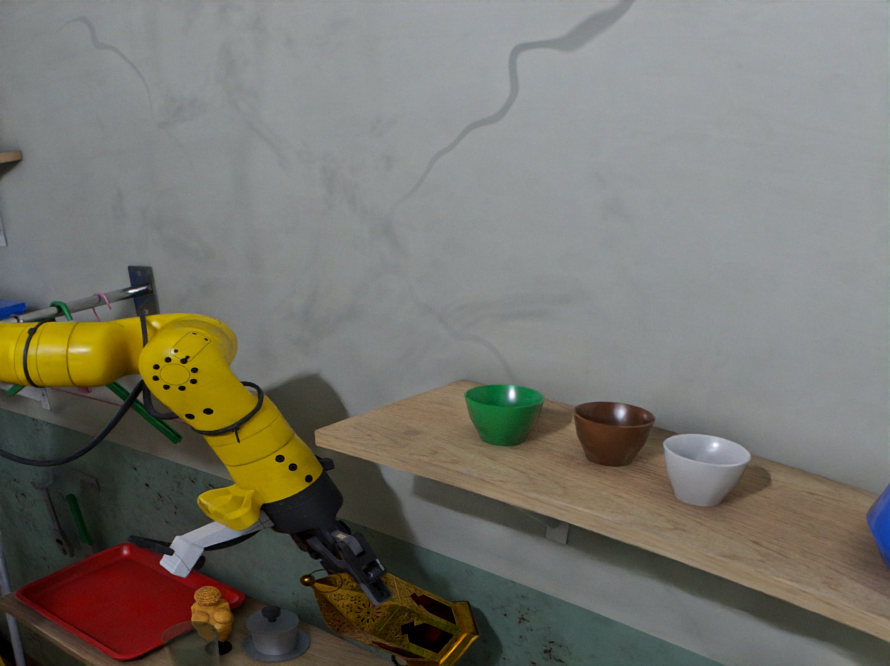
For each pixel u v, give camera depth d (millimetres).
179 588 1396
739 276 554
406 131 656
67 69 863
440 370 830
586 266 641
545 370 744
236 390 689
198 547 778
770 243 518
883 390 531
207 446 1196
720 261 557
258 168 798
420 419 728
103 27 775
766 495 586
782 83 421
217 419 711
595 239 617
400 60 601
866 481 586
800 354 562
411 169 684
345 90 660
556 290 678
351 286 833
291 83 690
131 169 923
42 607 1379
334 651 1234
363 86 645
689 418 671
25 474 1696
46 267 1187
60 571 1436
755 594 730
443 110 616
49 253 1158
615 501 585
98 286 1130
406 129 654
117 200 980
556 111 552
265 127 752
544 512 603
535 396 663
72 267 1142
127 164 921
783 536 536
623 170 555
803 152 450
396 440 691
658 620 833
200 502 806
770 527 546
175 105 803
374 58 614
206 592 1173
